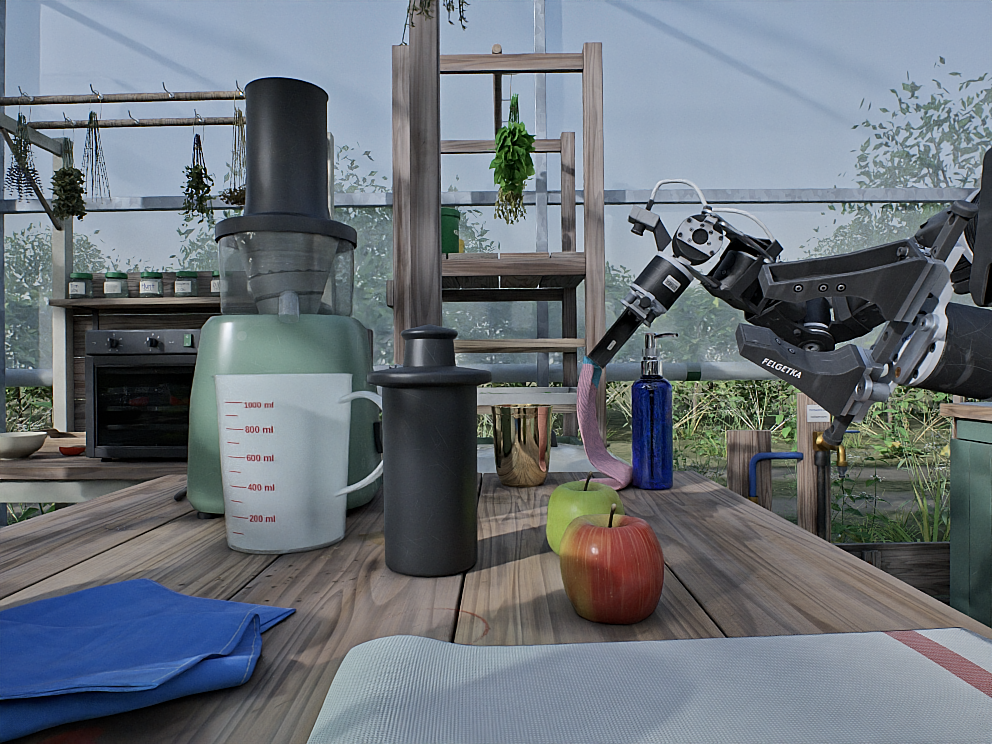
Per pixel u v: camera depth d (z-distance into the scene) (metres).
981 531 2.046
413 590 0.454
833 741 0.253
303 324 0.670
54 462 1.706
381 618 0.403
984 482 2.033
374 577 0.483
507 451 0.840
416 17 0.930
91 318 2.223
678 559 0.520
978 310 0.403
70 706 0.274
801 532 0.599
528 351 2.179
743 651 0.336
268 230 0.669
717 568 0.496
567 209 2.195
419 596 0.441
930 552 2.382
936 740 0.252
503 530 0.621
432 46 0.930
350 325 0.701
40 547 0.568
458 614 0.433
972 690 0.290
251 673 0.314
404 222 1.593
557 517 0.523
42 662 0.317
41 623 0.373
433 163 0.930
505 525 0.640
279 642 0.367
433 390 0.477
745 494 2.189
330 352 0.675
